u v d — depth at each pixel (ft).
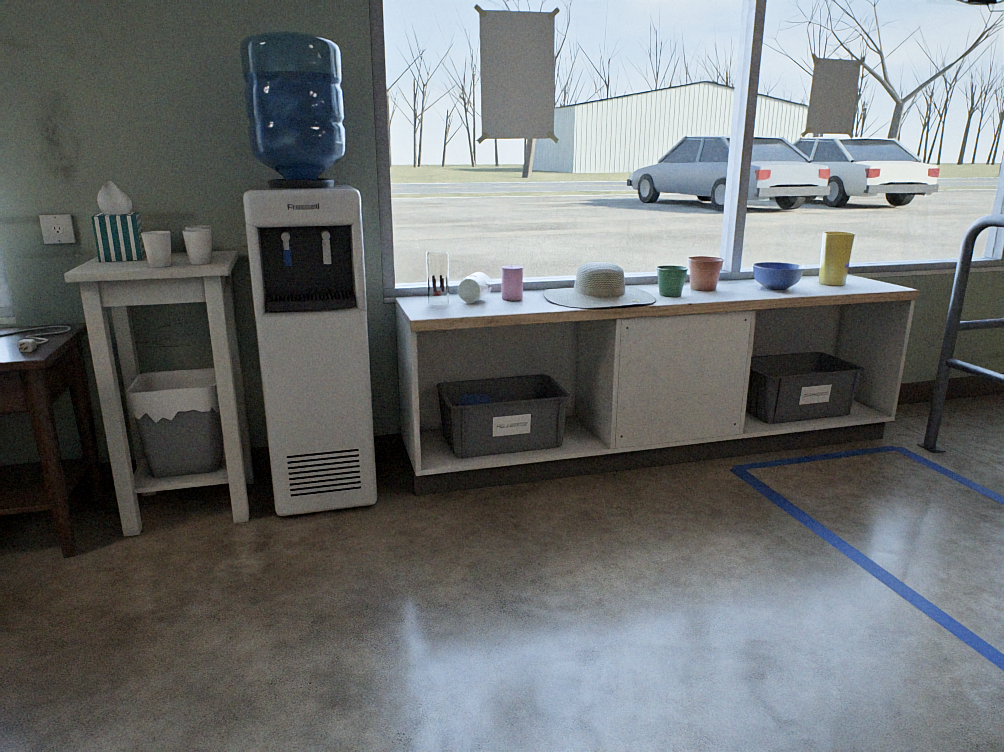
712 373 8.035
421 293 8.105
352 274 6.907
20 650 5.259
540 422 7.810
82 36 6.536
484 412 7.586
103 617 5.638
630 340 7.640
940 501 7.511
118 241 6.583
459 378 8.434
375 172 7.560
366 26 7.138
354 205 6.436
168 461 6.966
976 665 5.101
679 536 6.836
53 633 5.448
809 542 6.726
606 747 4.406
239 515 7.065
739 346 8.028
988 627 5.511
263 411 7.972
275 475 6.969
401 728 4.553
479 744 4.430
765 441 8.674
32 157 6.702
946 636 5.410
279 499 7.045
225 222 7.311
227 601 5.844
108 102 6.739
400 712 4.684
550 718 4.634
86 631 5.472
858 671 5.048
